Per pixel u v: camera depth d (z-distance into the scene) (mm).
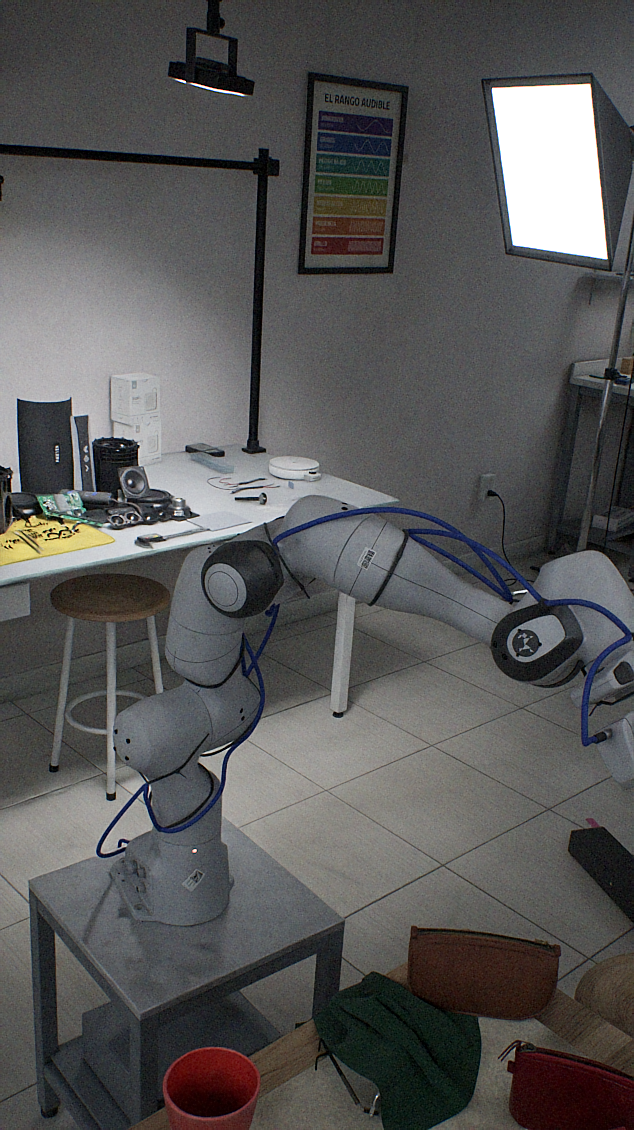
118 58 3105
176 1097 1254
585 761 3422
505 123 3942
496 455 4867
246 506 3134
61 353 3278
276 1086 1354
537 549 5307
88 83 3069
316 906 1830
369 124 3777
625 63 4601
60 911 1778
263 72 3438
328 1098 1338
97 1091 1906
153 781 1651
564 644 1280
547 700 3808
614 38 4503
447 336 4399
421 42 3826
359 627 4306
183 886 1749
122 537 2804
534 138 3832
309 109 3578
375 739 3460
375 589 1380
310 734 3461
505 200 4133
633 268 5110
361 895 2712
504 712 3699
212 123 3374
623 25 4515
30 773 3141
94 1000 2321
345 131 3717
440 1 3824
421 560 1399
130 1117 1684
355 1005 1431
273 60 3448
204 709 1659
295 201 3680
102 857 1803
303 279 3808
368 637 4219
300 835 2936
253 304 3547
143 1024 1592
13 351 3174
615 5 4443
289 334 3844
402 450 4436
